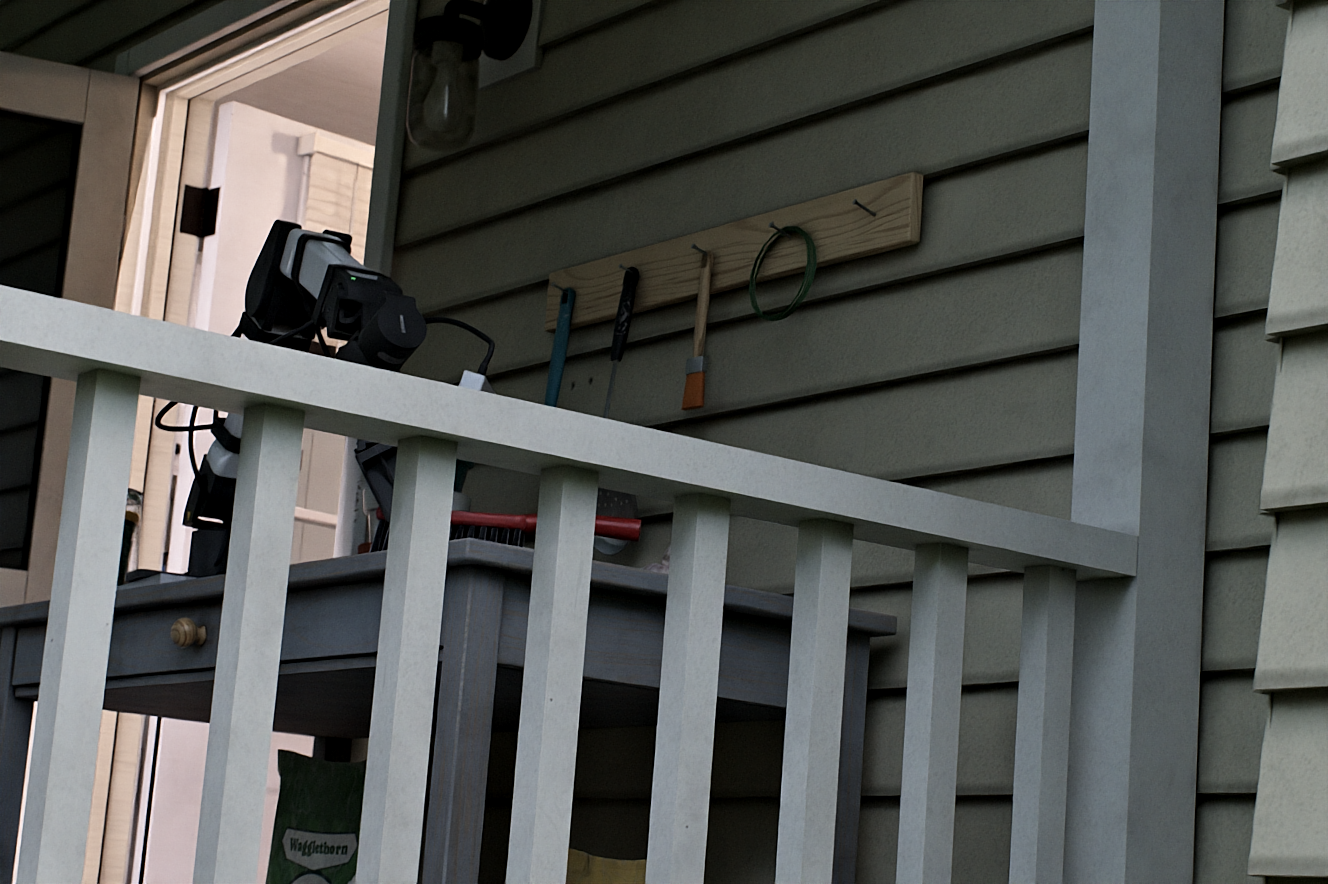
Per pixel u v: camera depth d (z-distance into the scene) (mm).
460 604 2618
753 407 3221
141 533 4748
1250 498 2570
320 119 5396
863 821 2937
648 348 3430
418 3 4065
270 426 2032
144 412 4765
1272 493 1726
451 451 2126
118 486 1952
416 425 2077
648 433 2210
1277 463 1730
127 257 4793
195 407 3161
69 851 1897
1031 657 2503
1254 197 2634
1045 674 2485
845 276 3119
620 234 3513
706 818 2233
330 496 6732
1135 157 2635
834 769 2321
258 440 2030
